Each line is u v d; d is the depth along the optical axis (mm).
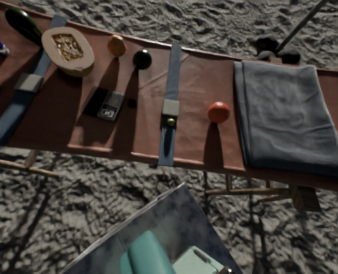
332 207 1160
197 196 1056
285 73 787
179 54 771
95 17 1541
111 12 1596
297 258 1013
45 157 1024
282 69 795
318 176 627
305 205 613
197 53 792
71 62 588
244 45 1686
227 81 757
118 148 562
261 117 676
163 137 601
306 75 782
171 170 1099
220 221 1022
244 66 774
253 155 603
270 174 600
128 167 1067
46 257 855
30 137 538
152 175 1068
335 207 1163
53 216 918
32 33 628
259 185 1146
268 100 717
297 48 1758
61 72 652
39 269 838
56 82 632
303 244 1046
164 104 648
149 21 1630
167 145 590
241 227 1028
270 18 1894
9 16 594
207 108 686
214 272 257
